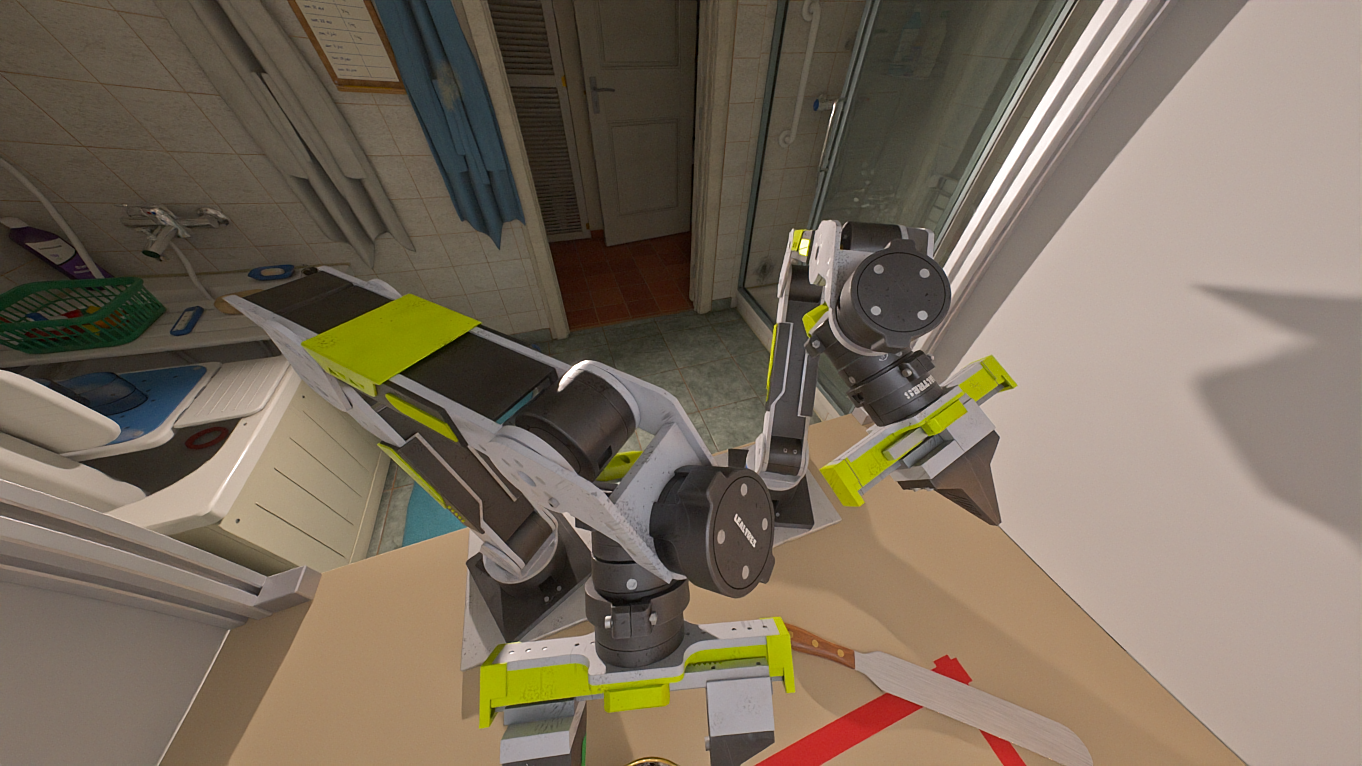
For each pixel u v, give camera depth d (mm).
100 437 964
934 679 514
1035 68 872
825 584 592
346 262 1688
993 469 657
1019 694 514
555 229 3125
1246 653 464
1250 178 387
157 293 1483
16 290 1221
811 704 493
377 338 249
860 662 520
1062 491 572
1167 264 436
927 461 284
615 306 2563
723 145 1888
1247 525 435
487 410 211
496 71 1436
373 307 281
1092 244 483
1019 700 510
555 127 2676
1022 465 613
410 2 1250
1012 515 646
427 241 1731
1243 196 392
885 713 492
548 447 186
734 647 238
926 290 245
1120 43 413
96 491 992
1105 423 510
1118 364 486
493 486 424
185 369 1191
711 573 173
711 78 1688
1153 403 468
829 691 503
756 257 2391
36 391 877
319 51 1293
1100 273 482
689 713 482
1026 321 562
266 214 1514
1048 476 583
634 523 191
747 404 1973
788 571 604
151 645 466
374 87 1364
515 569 451
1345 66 350
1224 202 400
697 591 578
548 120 2643
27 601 399
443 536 625
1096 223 477
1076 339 516
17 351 1189
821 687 505
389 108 1422
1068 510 571
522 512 458
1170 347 447
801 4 1628
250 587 533
